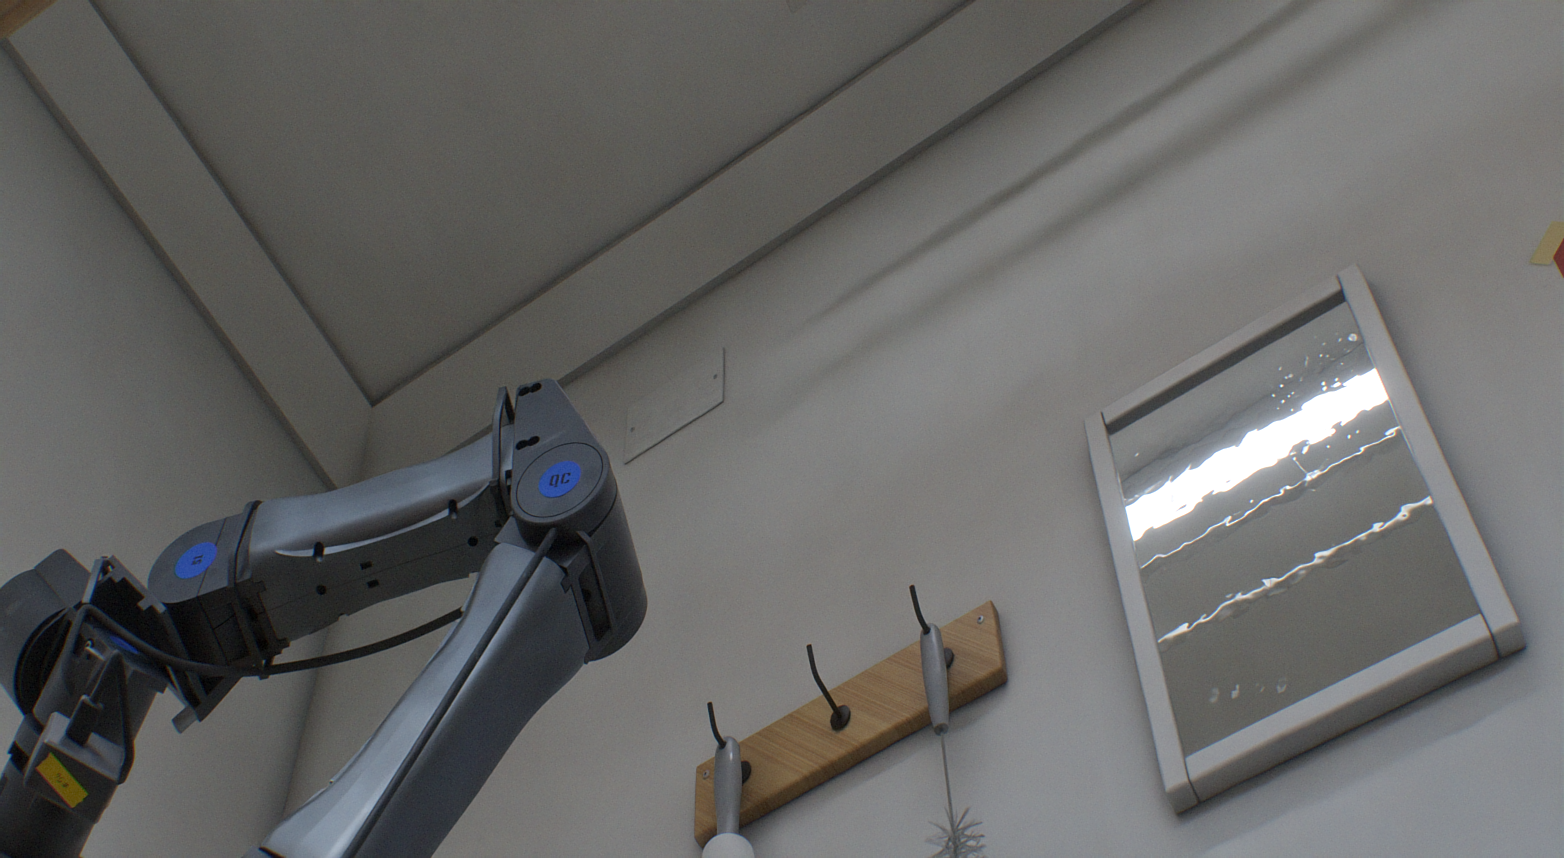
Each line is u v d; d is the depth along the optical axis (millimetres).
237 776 2175
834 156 2392
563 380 2502
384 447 2613
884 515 1911
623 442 2319
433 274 2513
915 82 2356
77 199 2274
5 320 2074
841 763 1697
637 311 2475
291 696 2329
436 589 2358
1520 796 1303
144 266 2354
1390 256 1718
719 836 1636
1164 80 2120
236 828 2142
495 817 1976
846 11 2336
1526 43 1799
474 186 2447
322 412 2571
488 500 1034
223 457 2369
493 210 2466
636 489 2229
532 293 2532
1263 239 1838
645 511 2186
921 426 1971
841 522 1946
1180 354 1800
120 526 2132
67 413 2115
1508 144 1724
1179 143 2025
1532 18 1817
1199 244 1892
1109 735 1545
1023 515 1783
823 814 1684
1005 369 1948
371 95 2379
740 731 1827
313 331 2538
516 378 2539
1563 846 1263
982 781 1595
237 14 2321
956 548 1810
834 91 2391
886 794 1653
